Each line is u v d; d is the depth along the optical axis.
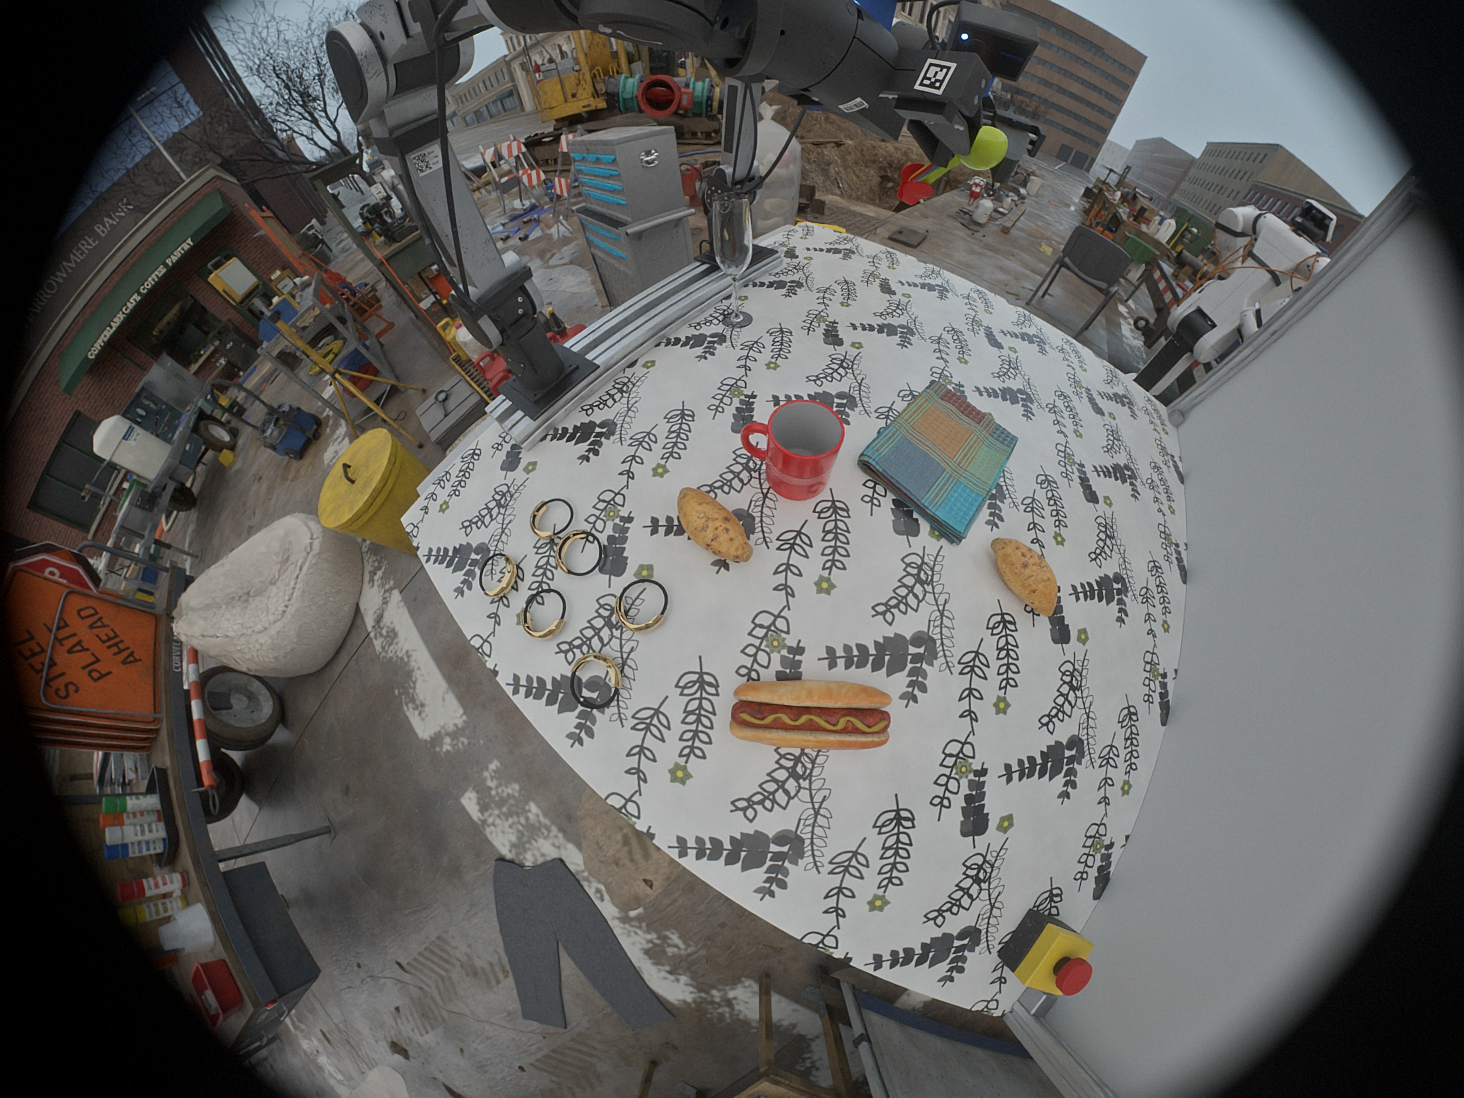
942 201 3.325
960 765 0.271
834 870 0.234
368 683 1.010
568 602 0.350
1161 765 0.225
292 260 1.190
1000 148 0.146
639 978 0.601
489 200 4.385
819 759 0.283
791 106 5.259
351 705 0.955
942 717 0.294
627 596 0.354
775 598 0.352
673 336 0.537
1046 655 0.312
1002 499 0.398
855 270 0.642
